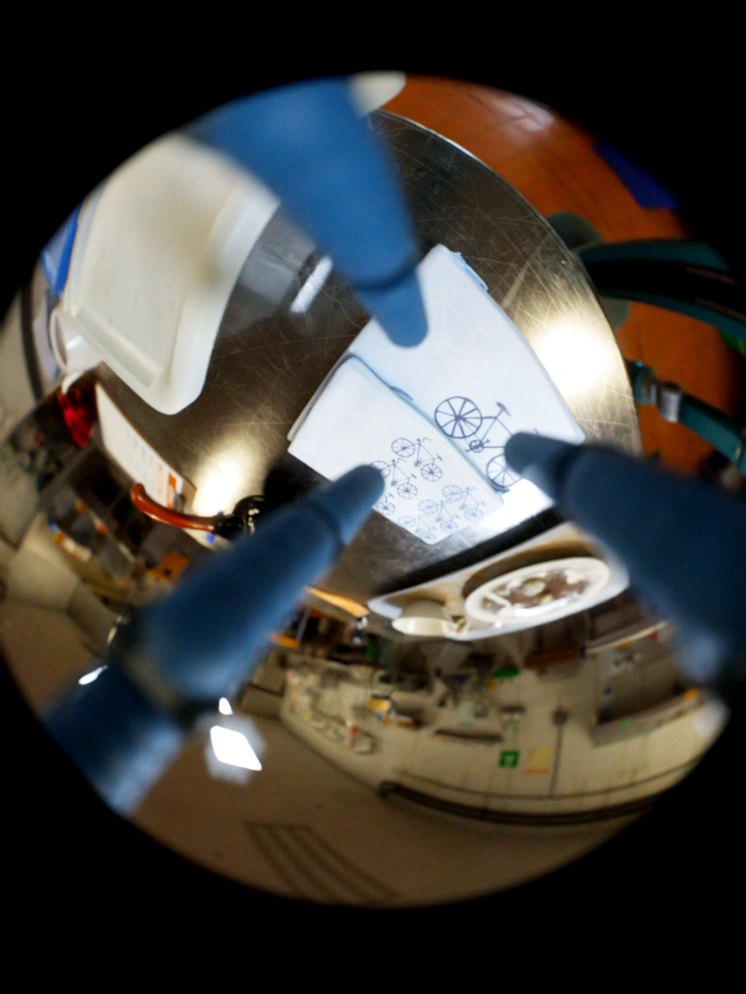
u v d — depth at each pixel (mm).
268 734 2508
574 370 120
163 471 294
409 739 1825
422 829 576
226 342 149
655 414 689
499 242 77
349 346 138
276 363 161
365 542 309
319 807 826
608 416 131
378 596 439
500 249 81
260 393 182
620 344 576
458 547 282
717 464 548
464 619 465
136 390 73
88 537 1407
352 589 437
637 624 702
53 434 1147
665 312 321
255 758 1461
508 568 294
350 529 56
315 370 162
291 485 258
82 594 1510
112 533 1687
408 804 1045
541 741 959
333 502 54
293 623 4376
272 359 159
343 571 385
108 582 2680
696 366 354
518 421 150
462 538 268
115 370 64
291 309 130
